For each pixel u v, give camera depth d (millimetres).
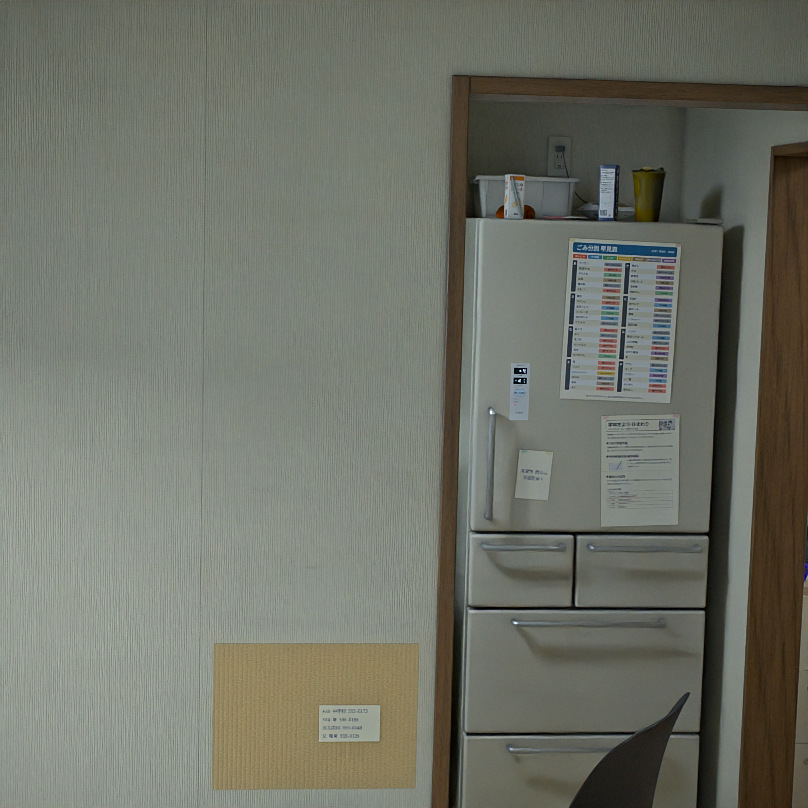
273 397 2297
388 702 2364
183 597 2319
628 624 4254
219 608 2326
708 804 4477
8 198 2231
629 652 4304
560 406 4209
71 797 2338
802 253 4001
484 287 4154
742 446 4211
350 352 2300
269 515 2317
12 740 2320
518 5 2265
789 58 2309
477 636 4260
